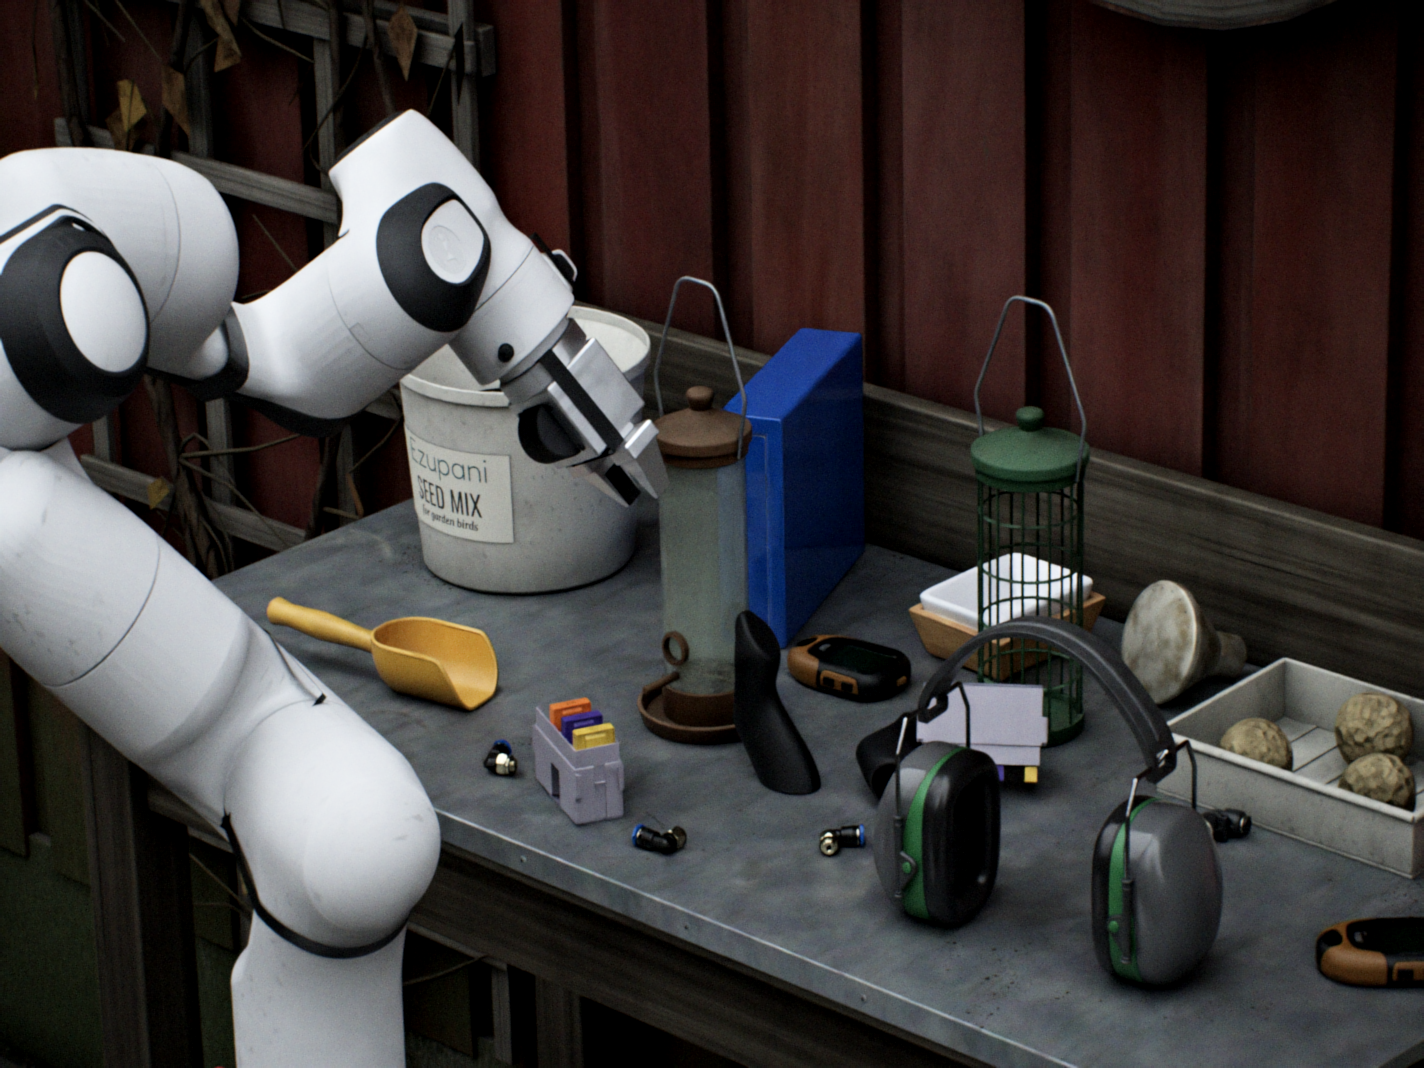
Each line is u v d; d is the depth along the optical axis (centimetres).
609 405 296.6
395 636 326.7
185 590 257.2
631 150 360.8
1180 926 273.3
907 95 337.8
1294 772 306.6
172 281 265.0
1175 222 322.7
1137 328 327.9
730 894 291.8
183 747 260.0
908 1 335.2
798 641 331.7
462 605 340.2
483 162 374.1
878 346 349.7
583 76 365.4
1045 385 338.3
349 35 376.1
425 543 345.6
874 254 346.8
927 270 341.2
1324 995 276.1
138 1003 341.2
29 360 248.0
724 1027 296.1
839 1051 288.6
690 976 297.1
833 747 313.4
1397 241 310.2
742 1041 295.2
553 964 307.1
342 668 329.3
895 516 346.9
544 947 307.3
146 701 256.2
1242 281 322.1
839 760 311.3
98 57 407.5
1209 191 320.4
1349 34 307.3
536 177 369.9
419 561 349.0
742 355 355.0
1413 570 312.2
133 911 338.4
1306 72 310.8
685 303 361.1
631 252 364.0
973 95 333.1
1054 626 276.0
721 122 354.9
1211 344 324.7
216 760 266.7
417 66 376.8
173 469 406.7
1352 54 307.6
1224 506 322.9
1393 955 276.3
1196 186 320.4
